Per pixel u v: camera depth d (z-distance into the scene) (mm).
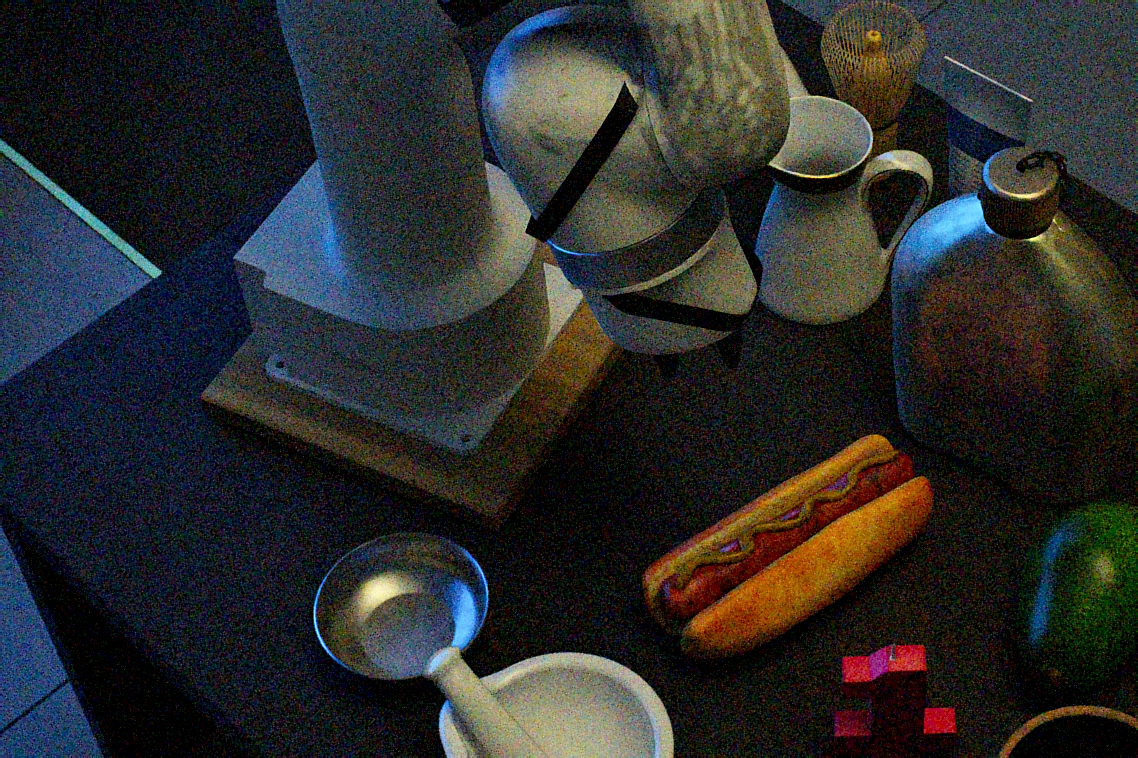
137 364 1280
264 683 1139
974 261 1103
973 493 1196
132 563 1191
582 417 1241
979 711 1111
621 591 1166
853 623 1147
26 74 2623
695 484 1208
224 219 2458
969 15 2623
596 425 1237
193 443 1241
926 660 1131
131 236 2447
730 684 1127
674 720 1115
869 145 1219
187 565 1188
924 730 1072
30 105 2588
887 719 1062
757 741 1105
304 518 1205
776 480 1207
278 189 2483
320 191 1235
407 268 1167
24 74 2623
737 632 1104
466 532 1194
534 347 1232
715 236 1000
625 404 1246
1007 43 2589
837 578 1125
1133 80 2541
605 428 1235
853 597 1157
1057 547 1096
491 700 1057
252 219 1350
